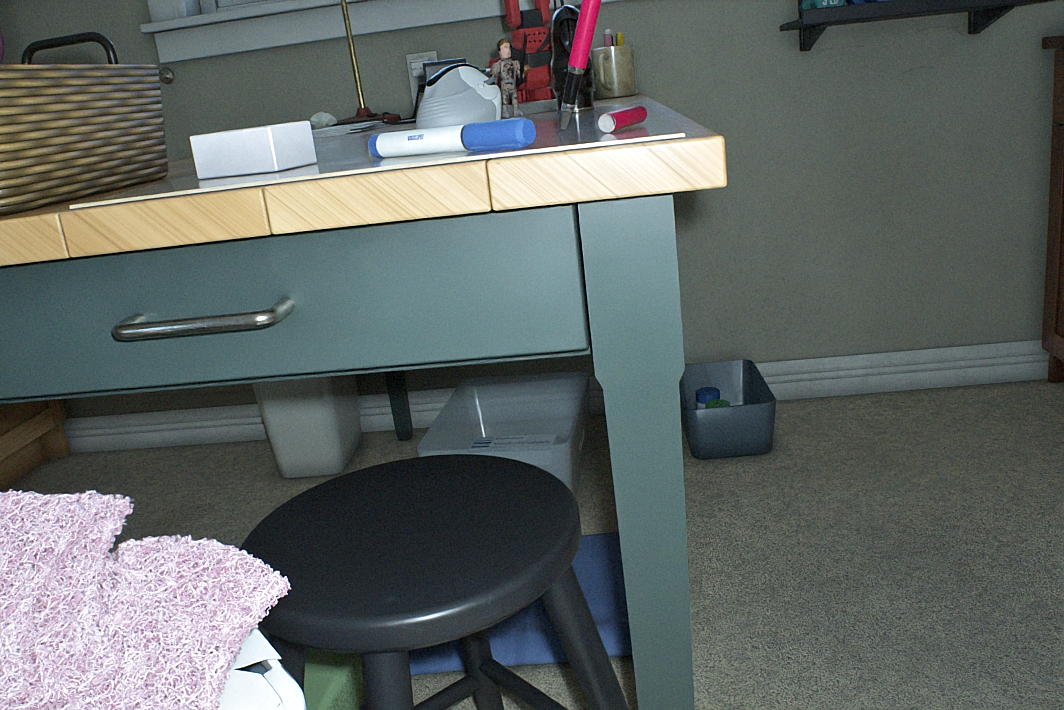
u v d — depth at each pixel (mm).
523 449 1909
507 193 523
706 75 1918
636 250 557
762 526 1552
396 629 607
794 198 1982
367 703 642
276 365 612
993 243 1972
